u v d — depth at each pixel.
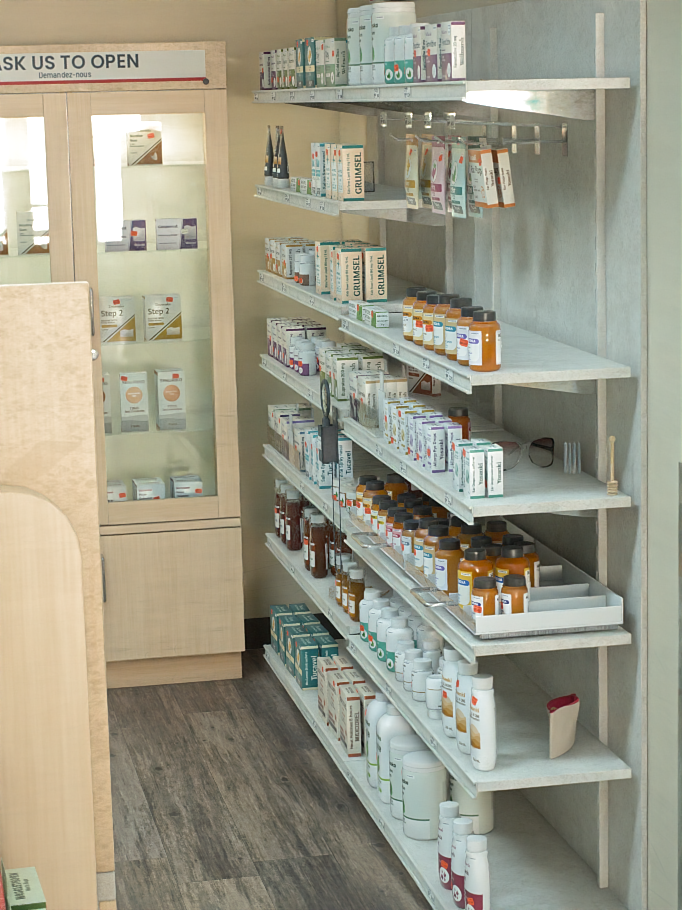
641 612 3.964
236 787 5.342
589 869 4.357
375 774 4.891
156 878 4.728
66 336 2.145
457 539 4.217
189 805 5.213
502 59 4.657
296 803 5.209
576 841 4.447
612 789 4.191
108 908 2.247
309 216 6.505
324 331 5.771
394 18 4.471
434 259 5.357
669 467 3.809
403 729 4.764
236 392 6.543
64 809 2.173
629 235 3.909
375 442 4.621
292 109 6.443
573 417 4.303
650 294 3.854
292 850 4.884
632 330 3.922
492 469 3.938
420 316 4.274
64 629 2.144
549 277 4.409
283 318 6.020
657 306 3.822
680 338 3.717
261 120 6.429
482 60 4.815
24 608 2.133
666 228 3.754
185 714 5.988
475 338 3.856
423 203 4.867
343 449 5.400
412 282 5.603
